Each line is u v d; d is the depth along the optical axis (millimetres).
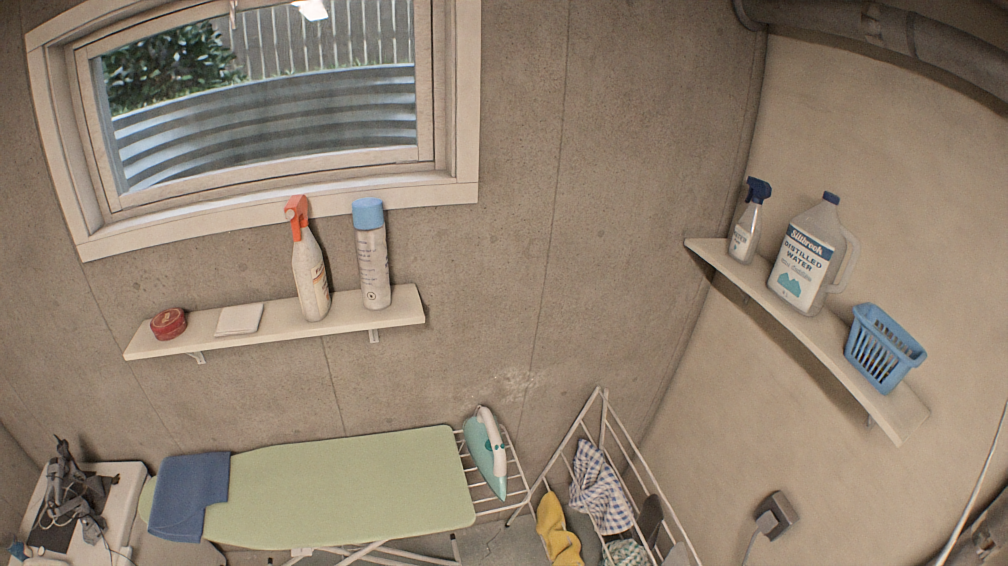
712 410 1247
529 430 1474
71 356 919
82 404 1030
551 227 979
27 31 404
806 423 830
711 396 1250
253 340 846
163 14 558
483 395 1306
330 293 975
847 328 669
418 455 1190
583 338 1235
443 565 1729
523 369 1267
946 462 363
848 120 546
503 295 1081
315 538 967
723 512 1172
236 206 793
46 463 1097
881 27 287
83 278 800
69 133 609
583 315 1176
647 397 1511
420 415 1311
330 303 924
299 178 863
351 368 1140
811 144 686
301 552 983
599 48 714
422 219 911
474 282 1040
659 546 1566
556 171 889
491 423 1108
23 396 954
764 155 859
